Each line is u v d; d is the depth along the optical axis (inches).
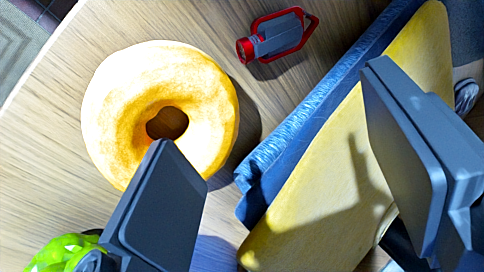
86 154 5.83
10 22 26.89
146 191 2.54
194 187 3.42
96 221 6.86
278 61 7.18
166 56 4.51
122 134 4.65
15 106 4.60
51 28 29.75
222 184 8.55
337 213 8.84
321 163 6.66
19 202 5.52
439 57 6.73
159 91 4.60
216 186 8.46
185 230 2.97
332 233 9.54
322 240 9.20
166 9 5.17
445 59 7.01
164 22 5.27
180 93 4.78
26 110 4.75
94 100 4.21
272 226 6.69
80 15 4.47
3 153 4.87
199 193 3.50
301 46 6.75
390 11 6.94
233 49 6.35
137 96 4.41
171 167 3.06
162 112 6.27
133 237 2.21
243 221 7.17
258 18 5.88
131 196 2.42
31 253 6.31
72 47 4.66
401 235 14.36
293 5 6.52
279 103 7.98
